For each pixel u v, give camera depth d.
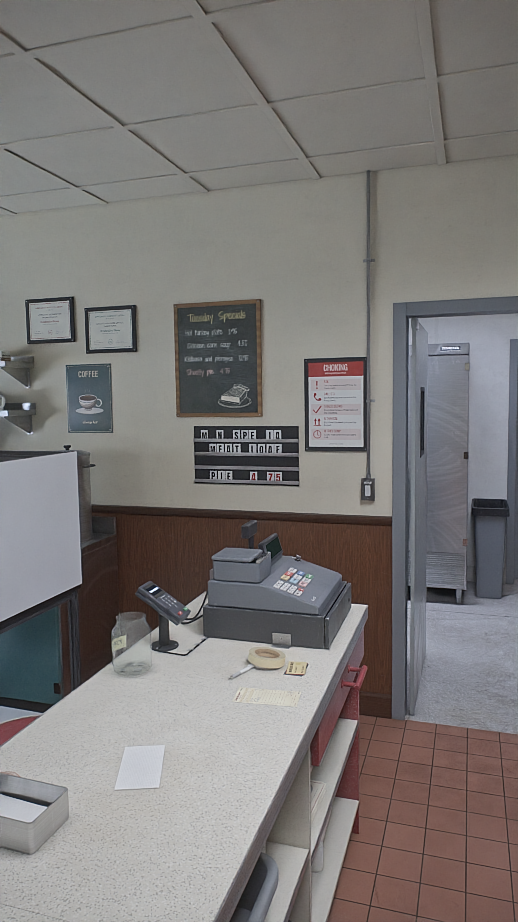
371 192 3.264
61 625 3.343
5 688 3.452
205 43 2.047
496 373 5.736
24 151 2.917
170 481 3.741
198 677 1.870
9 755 1.476
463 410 5.080
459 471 5.129
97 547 3.658
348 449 3.398
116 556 3.856
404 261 3.246
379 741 3.239
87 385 3.843
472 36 2.030
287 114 2.575
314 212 3.358
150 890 1.066
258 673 1.890
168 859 1.137
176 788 1.342
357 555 3.450
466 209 3.139
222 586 2.150
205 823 1.231
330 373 3.396
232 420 3.595
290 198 3.389
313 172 3.230
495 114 2.605
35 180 3.308
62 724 1.613
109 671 1.920
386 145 2.914
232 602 2.145
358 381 3.356
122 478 3.834
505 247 3.102
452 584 5.261
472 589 5.702
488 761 3.049
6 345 3.994
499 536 5.355
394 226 3.246
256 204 3.446
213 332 3.570
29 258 3.891
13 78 2.251
